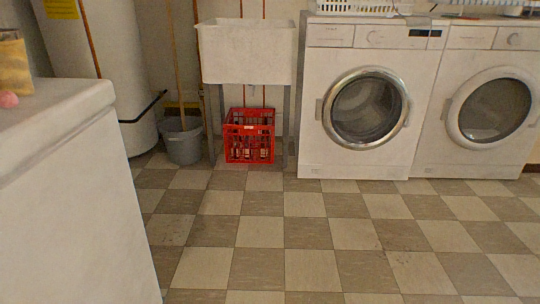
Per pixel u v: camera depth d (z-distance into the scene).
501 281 1.271
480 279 1.278
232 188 1.829
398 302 1.176
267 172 1.996
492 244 1.458
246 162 2.091
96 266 0.685
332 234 1.498
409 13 1.627
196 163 2.082
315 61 1.563
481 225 1.576
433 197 1.785
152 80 2.307
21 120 0.494
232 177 1.935
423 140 1.813
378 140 1.728
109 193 0.732
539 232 1.538
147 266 0.961
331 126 1.689
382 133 1.726
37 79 0.711
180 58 2.226
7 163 0.452
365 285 1.241
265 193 1.790
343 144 1.736
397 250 1.413
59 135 0.560
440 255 1.391
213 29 1.629
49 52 1.736
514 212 1.676
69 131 0.591
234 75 1.745
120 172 0.781
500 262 1.361
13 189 0.464
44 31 1.669
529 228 1.563
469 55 1.576
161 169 2.005
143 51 2.206
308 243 1.442
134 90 1.925
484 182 1.938
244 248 1.406
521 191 1.856
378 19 1.462
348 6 1.690
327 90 1.608
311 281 1.253
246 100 2.373
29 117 0.506
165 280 1.245
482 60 1.587
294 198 1.752
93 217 0.669
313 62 1.565
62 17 1.593
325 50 1.536
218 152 2.228
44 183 0.525
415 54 1.539
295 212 1.641
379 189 1.847
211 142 1.960
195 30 2.100
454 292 1.220
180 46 2.186
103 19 1.661
